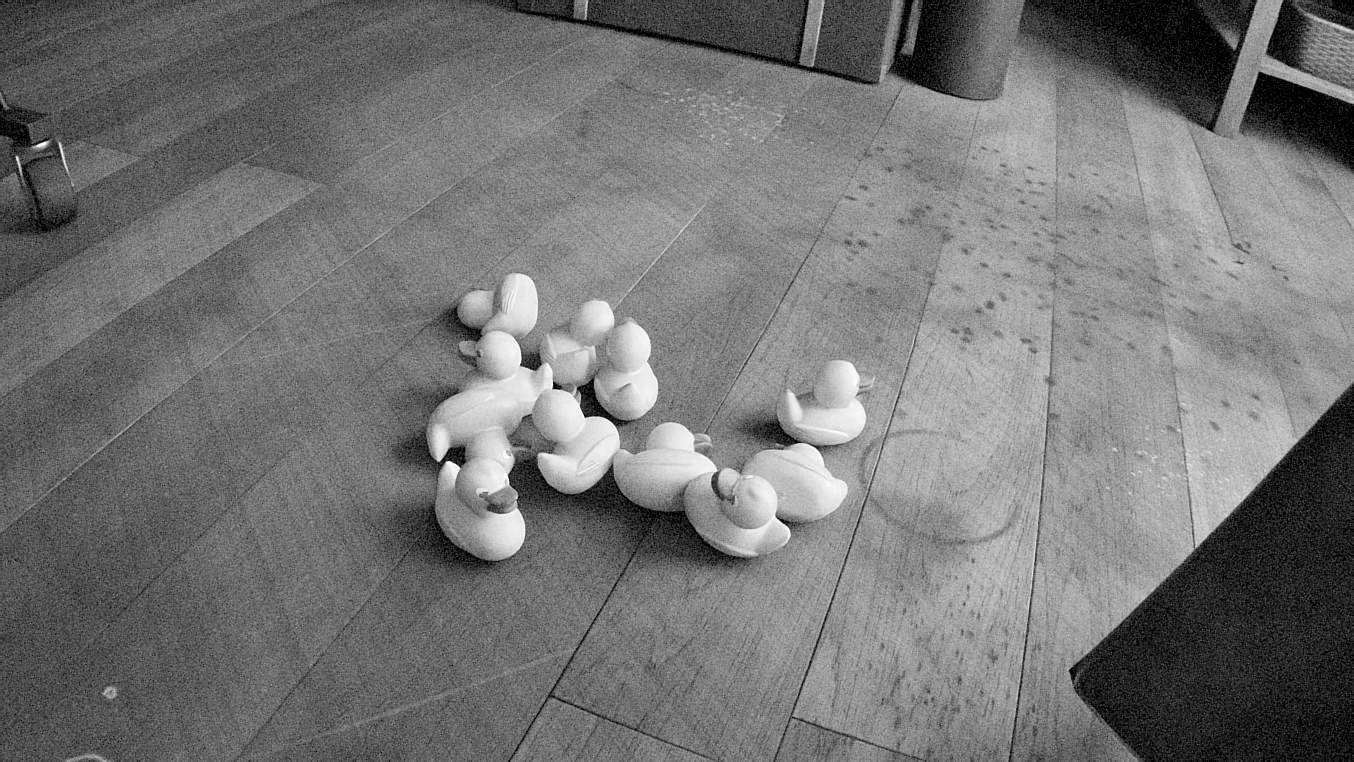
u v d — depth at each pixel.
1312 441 0.416
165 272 1.062
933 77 1.914
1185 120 2.064
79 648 0.624
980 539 0.835
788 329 1.092
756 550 0.773
